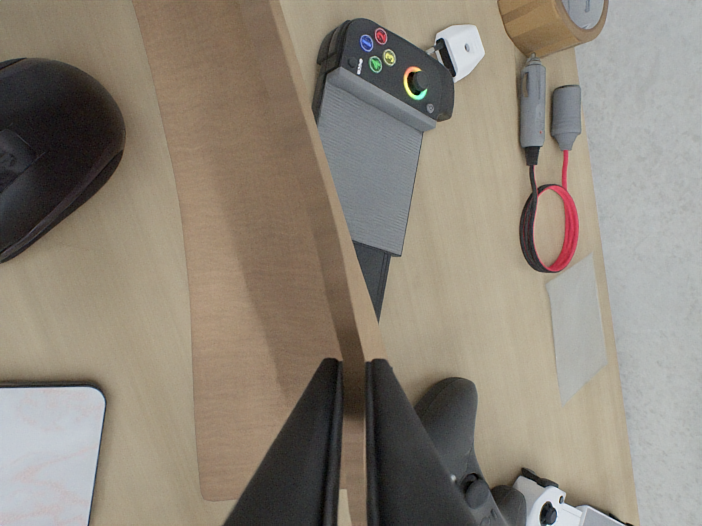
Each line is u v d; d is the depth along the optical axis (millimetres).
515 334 410
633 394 542
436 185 345
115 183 218
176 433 238
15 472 192
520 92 397
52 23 201
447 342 357
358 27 267
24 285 198
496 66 383
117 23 216
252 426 238
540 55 403
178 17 208
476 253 375
